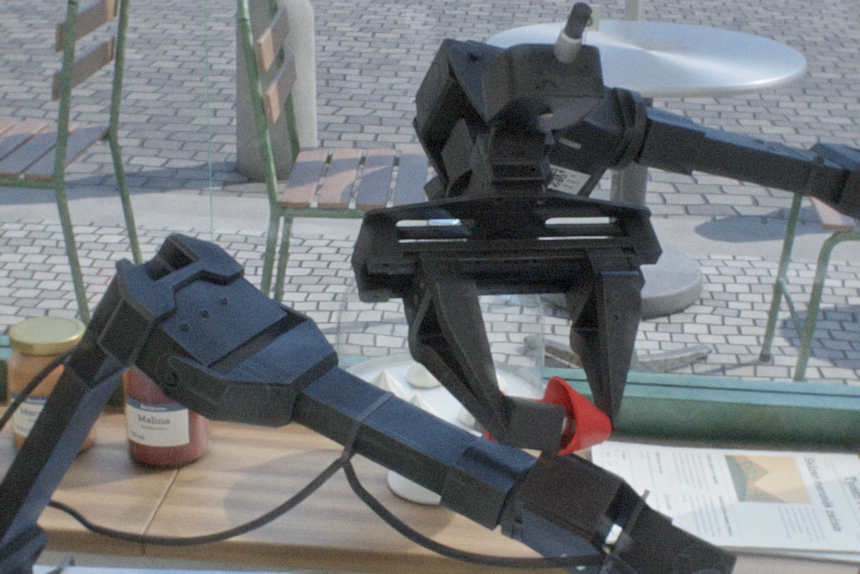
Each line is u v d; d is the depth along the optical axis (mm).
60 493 1560
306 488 847
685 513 1536
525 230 738
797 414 1689
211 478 1598
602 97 671
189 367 814
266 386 814
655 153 821
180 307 843
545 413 662
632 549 767
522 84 660
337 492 1576
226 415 818
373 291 713
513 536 804
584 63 670
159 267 885
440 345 705
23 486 943
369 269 698
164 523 1507
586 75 669
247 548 1480
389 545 1477
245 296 883
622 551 767
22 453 934
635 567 762
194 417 1610
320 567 1480
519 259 718
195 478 1598
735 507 1550
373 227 704
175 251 883
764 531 1505
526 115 686
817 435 1696
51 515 1517
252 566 1522
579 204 730
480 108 757
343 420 818
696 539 768
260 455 1651
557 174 830
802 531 1507
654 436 1715
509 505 786
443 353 701
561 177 832
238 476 1604
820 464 1646
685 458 1652
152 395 1584
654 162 823
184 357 817
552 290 746
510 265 759
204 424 1630
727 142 833
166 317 828
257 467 1624
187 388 819
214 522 1511
